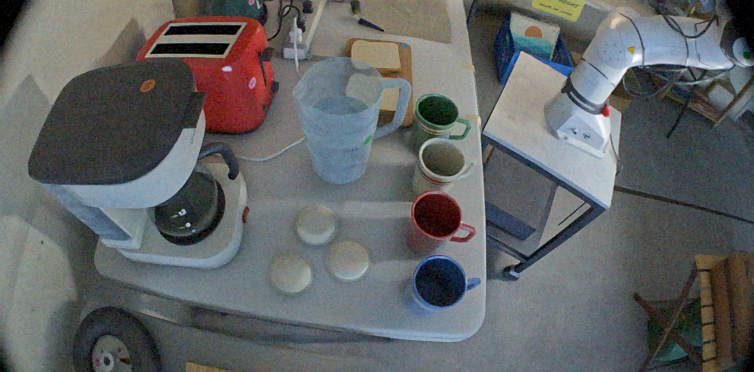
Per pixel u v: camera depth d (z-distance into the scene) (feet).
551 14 6.950
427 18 3.077
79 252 1.879
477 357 4.142
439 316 1.945
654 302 4.320
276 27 2.860
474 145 2.468
